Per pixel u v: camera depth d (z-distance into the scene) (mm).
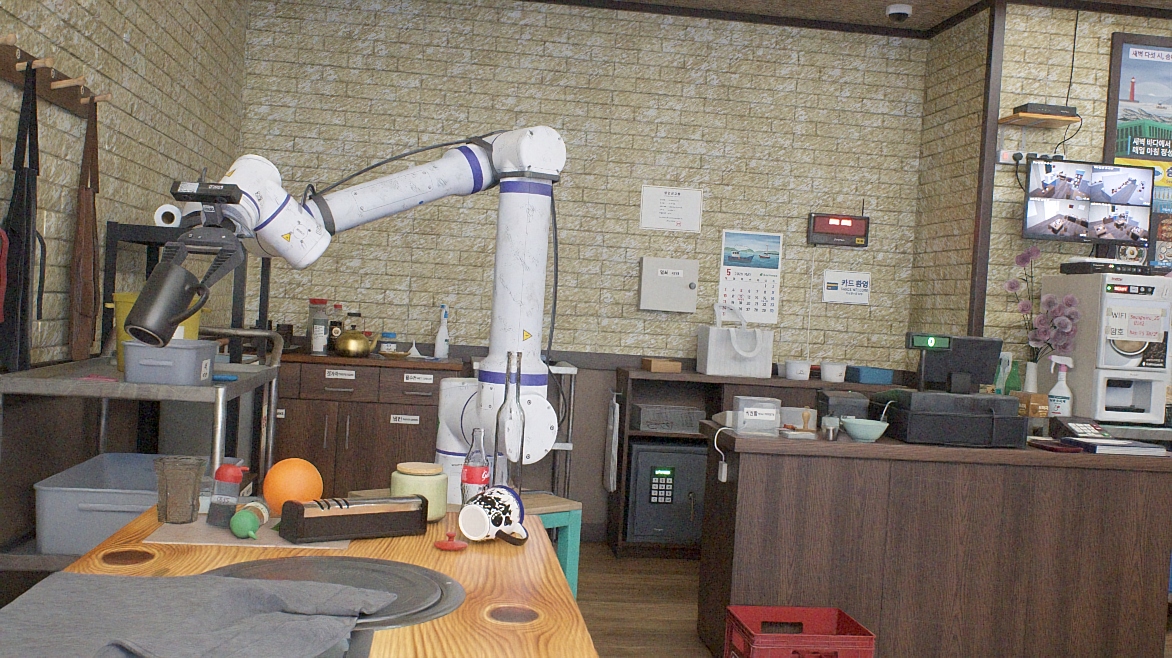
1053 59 4776
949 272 5047
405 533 1870
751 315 5358
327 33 5071
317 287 5103
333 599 1431
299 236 2171
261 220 2140
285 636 1241
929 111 5362
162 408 3591
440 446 2617
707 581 3763
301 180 5079
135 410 3568
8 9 2393
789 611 3431
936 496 3534
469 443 2538
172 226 3312
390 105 5117
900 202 5439
